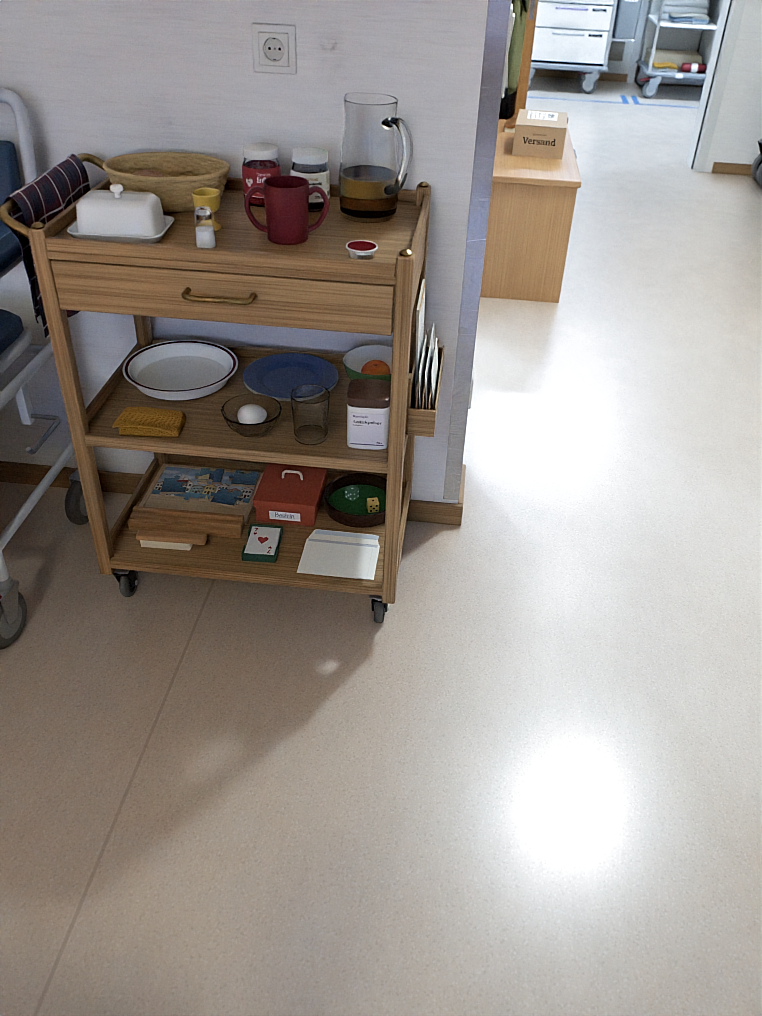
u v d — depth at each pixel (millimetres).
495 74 1571
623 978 1293
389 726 1658
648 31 6641
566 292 3412
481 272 1793
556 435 2539
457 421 2009
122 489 2222
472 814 1510
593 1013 1251
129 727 1634
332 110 1640
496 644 1844
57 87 1670
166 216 1526
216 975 1276
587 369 2886
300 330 1918
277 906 1364
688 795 1556
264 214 1599
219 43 1593
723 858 1458
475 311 1845
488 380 2798
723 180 4779
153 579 1971
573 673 1785
